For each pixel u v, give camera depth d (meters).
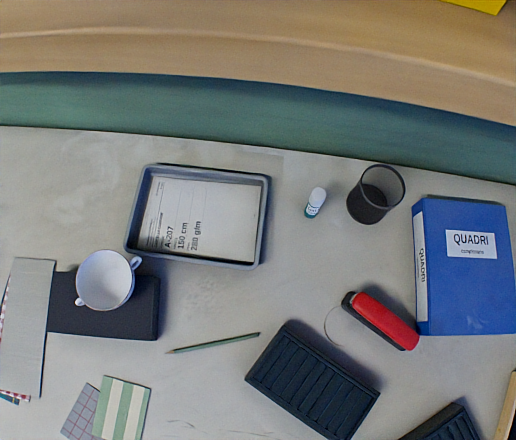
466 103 0.123
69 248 0.621
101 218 0.641
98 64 0.131
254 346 0.567
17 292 0.586
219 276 0.606
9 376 0.534
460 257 0.564
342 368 0.519
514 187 0.665
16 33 0.115
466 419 0.482
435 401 0.530
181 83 0.537
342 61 0.116
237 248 0.615
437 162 0.652
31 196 0.657
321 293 0.596
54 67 0.134
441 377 0.543
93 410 0.524
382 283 0.601
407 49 0.110
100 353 0.559
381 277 0.605
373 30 0.113
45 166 0.680
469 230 0.581
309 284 0.601
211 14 0.115
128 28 0.113
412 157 0.651
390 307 0.587
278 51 0.116
